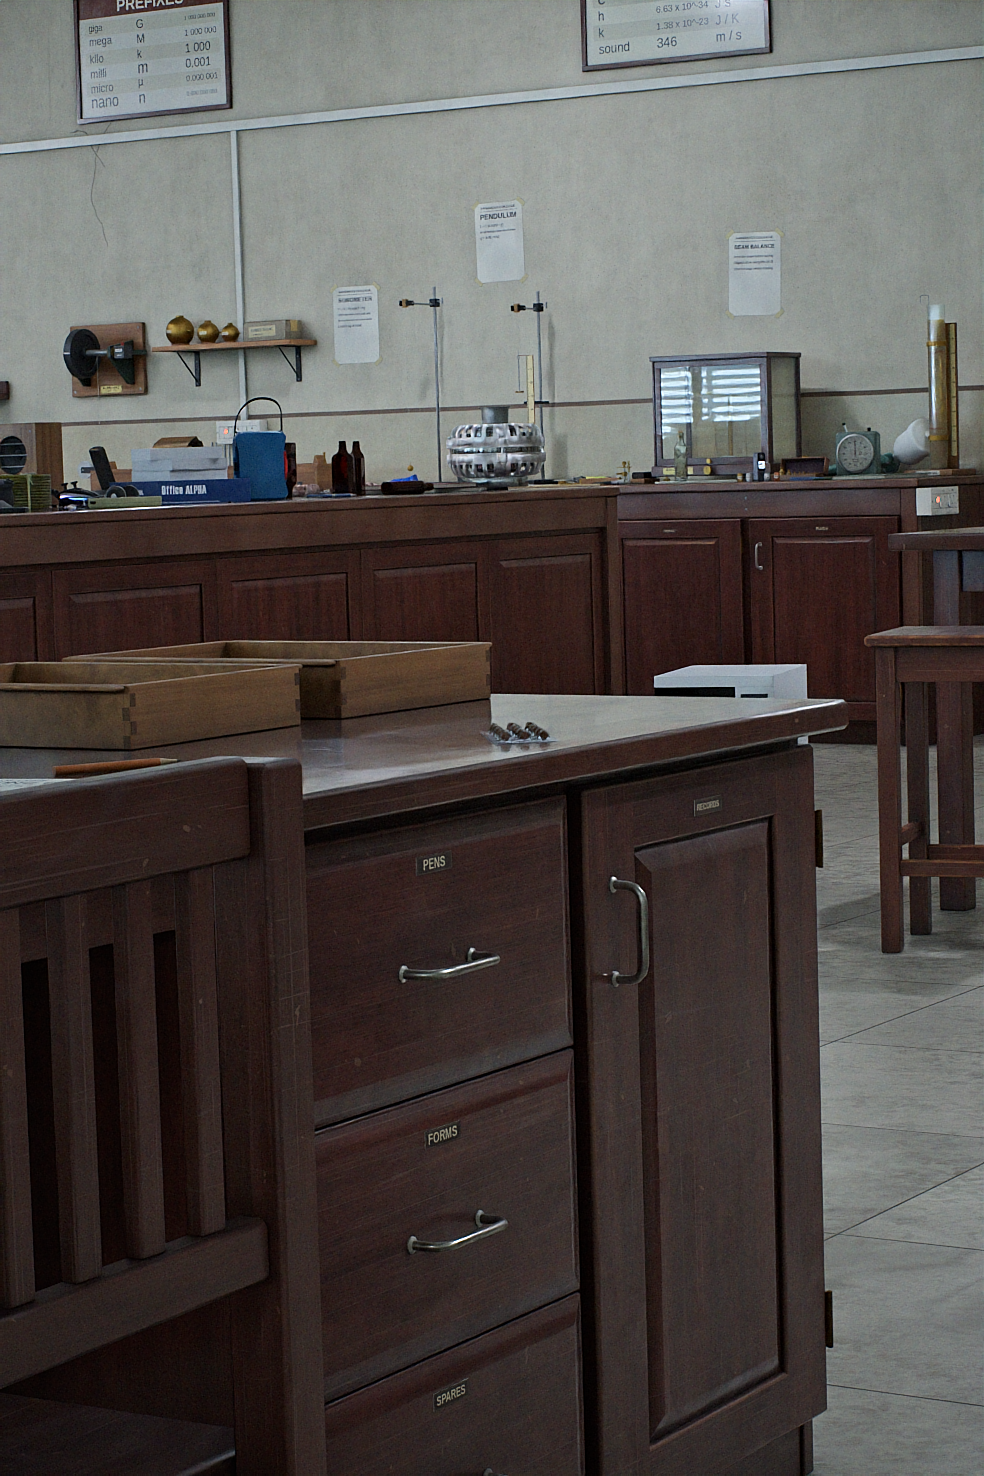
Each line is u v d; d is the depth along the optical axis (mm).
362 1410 2442
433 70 12379
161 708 2764
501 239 12280
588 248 12084
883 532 10662
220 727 2836
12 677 3094
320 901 2379
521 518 9292
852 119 11468
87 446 13432
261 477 8640
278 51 12753
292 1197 1760
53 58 13354
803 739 7865
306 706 3017
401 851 2470
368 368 12654
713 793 2885
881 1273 3874
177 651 3304
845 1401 3356
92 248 13330
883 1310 3707
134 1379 2424
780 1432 3020
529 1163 2633
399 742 2730
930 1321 3654
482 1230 2516
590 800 2704
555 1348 2673
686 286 11878
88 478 13443
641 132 11923
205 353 13068
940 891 6894
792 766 3013
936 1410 3315
